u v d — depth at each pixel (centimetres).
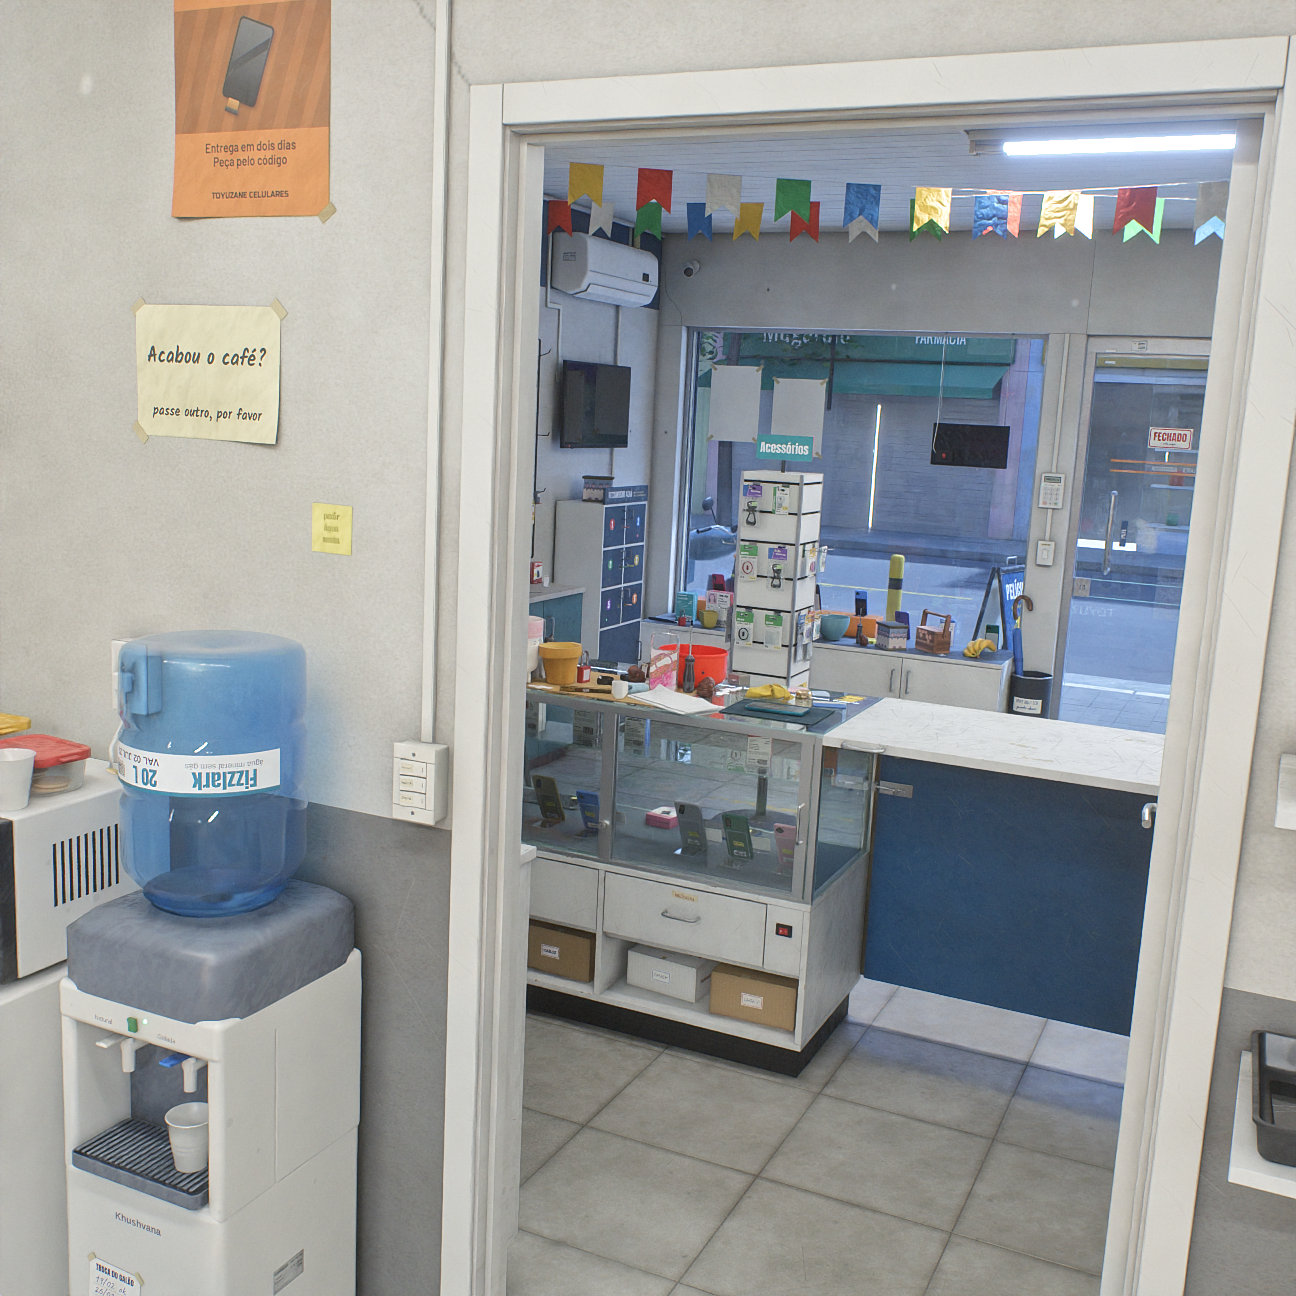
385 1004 223.2
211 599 227.2
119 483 232.4
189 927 198.6
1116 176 534.4
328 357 210.6
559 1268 280.3
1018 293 697.7
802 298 745.8
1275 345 154.1
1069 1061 383.4
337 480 213.1
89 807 212.2
